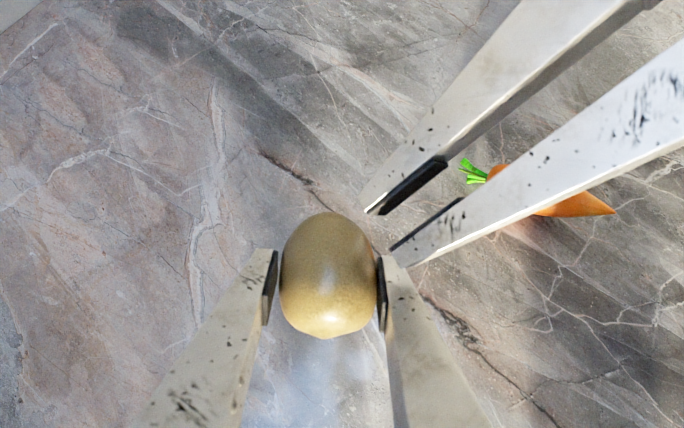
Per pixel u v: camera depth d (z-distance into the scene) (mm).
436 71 521
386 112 511
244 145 510
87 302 471
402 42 534
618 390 421
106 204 500
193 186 500
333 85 524
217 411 119
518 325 441
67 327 466
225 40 549
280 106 520
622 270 450
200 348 140
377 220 478
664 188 470
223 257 476
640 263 451
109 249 486
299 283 176
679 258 450
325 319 175
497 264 458
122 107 532
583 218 466
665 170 475
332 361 442
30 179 513
